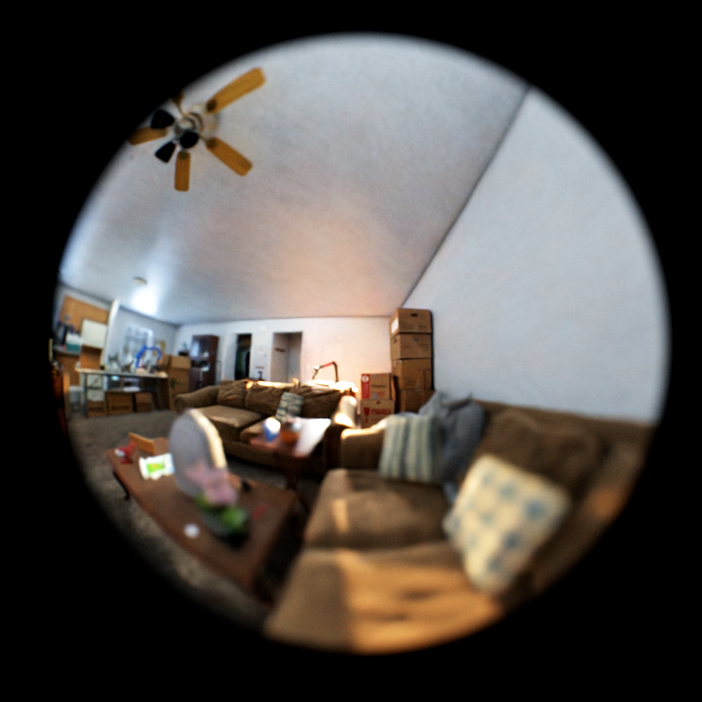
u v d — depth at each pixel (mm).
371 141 572
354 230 1439
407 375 1863
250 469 1127
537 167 245
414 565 197
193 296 2312
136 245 655
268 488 589
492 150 427
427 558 213
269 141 472
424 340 1936
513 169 390
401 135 511
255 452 1166
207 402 1586
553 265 406
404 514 436
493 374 910
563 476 140
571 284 331
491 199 673
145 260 945
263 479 1031
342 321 4118
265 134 414
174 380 2034
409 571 178
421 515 415
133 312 2130
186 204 655
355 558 243
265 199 941
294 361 5182
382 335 4068
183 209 682
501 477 253
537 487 153
